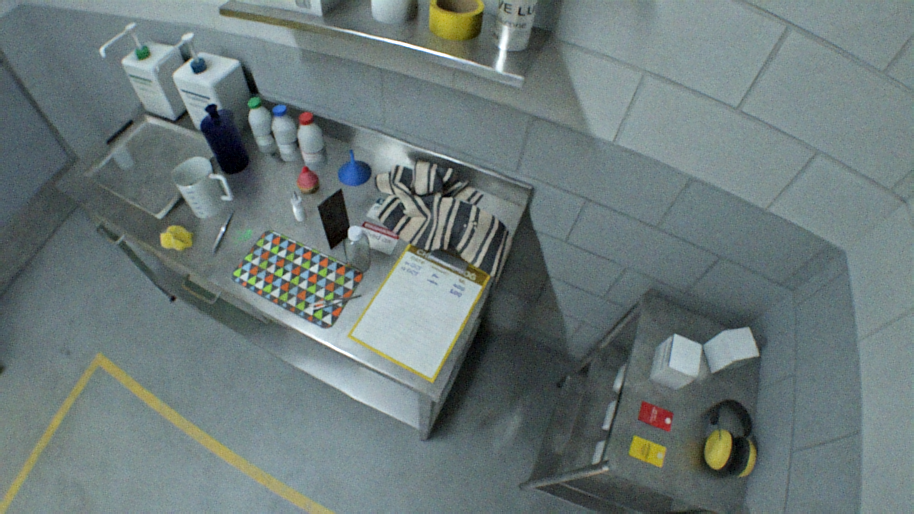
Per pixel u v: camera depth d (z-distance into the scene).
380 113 1.169
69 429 1.574
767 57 0.606
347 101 1.183
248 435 1.657
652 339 1.039
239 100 1.242
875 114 0.558
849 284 0.751
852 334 0.692
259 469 1.586
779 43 0.576
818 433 0.685
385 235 1.126
